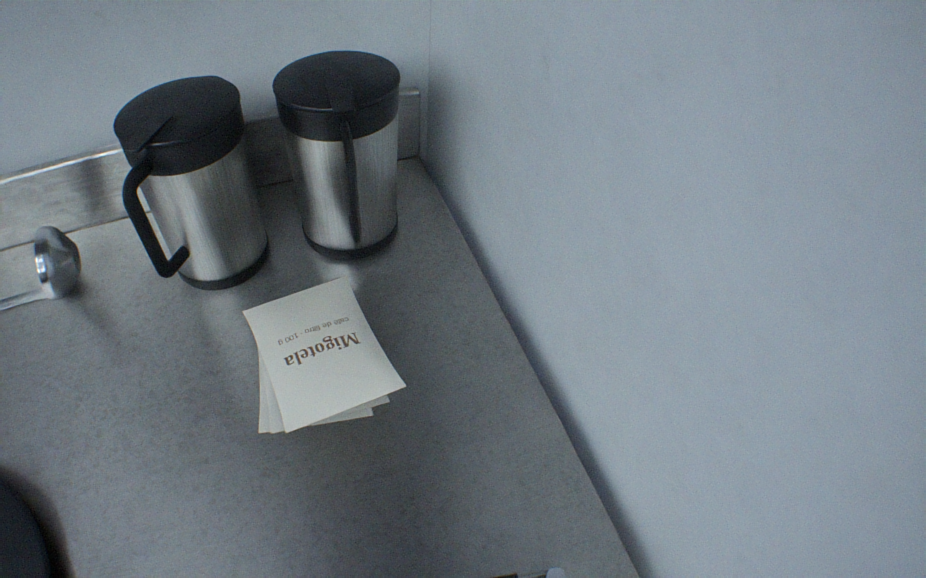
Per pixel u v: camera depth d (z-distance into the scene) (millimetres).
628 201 345
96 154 567
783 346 241
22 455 423
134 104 458
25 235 598
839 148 187
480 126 558
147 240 448
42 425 446
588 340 441
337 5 574
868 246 184
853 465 206
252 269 573
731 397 285
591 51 339
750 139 233
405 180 697
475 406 486
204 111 444
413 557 395
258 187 680
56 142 563
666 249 318
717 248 274
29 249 599
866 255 186
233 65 584
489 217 596
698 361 309
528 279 533
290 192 676
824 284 210
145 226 441
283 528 405
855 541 206
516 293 572
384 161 527
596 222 389
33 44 473
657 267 331
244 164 499
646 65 291
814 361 223
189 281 559
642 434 387
